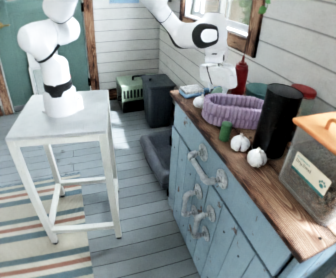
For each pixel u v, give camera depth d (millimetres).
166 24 829
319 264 598
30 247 1204
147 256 1233
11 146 847
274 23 962
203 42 790
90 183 1507
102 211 1468
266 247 557
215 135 776
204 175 733
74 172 1746
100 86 2647
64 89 921
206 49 878
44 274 1086
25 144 858
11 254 1150
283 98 573
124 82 2442
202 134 800
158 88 2046
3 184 1585
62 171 1746
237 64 880
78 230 1201
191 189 1024
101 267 1161
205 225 929
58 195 1391
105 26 2303
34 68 2278
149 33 2489
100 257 1208
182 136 1034
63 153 1924
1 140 2031
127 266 1177
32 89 2399
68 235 1298
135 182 1696
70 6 702
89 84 2590
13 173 1688
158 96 2098
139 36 2474
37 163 1802
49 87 895
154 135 1961
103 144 928
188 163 1013
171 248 1280
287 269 512
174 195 1293
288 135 640
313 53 804
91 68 2481
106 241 1294
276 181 606
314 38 783
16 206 1431
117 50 2484
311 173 493
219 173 745
